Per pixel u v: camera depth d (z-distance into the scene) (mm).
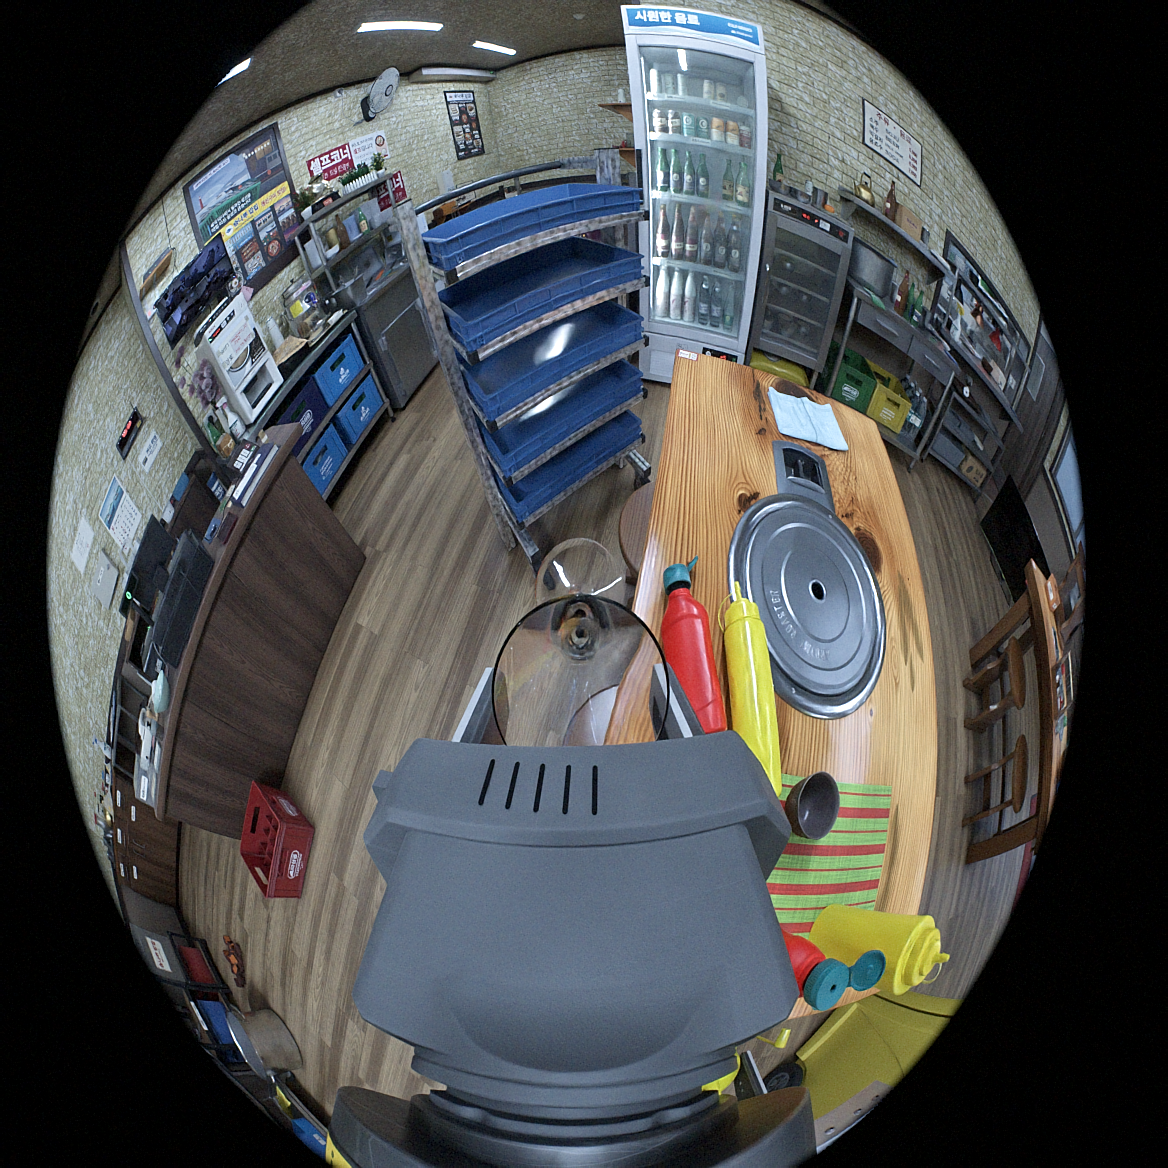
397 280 1719
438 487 1773
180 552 595
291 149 735
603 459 1266
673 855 54
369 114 1100
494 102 2212
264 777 986
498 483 1245
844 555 497
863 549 492
